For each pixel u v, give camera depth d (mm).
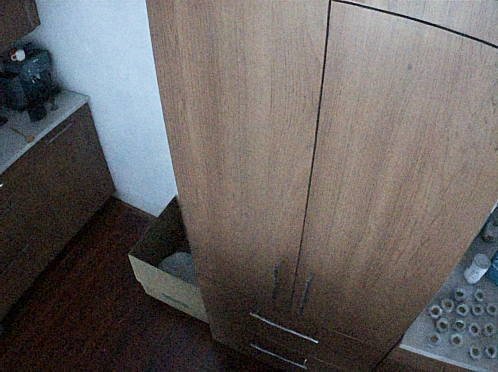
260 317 1286
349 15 523
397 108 590
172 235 2258
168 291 1902
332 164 738
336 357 1336
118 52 1691
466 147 566
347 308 1061
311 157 752
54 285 2148
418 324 1056
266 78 676
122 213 2594
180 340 1939
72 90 2083
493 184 580
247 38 636
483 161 564
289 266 1049
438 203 670
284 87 671
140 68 1697
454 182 622
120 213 2594
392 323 1010
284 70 647
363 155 688
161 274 1811
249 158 838
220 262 1224
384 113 609
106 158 2399
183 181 1016
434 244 741
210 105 786
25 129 1818
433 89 534
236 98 741
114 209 2620
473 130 540
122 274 2236
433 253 759
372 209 764
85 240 2416
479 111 514
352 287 979
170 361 1846
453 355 966
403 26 493
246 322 1477
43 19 1774
